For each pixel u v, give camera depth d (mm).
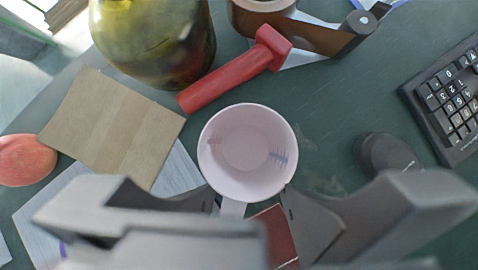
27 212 237
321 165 194
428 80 167
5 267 240
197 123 213
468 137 163
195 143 212
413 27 189
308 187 194
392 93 189
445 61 171
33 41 1157
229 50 214
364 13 144
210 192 127
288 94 203
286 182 121
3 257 228
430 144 180
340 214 53
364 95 192
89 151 223
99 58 236
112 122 221
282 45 155
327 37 163
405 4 192
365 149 169
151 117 215
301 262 90
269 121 155
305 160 196
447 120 160
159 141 212
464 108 158
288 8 158
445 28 184
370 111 191
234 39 214
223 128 181
